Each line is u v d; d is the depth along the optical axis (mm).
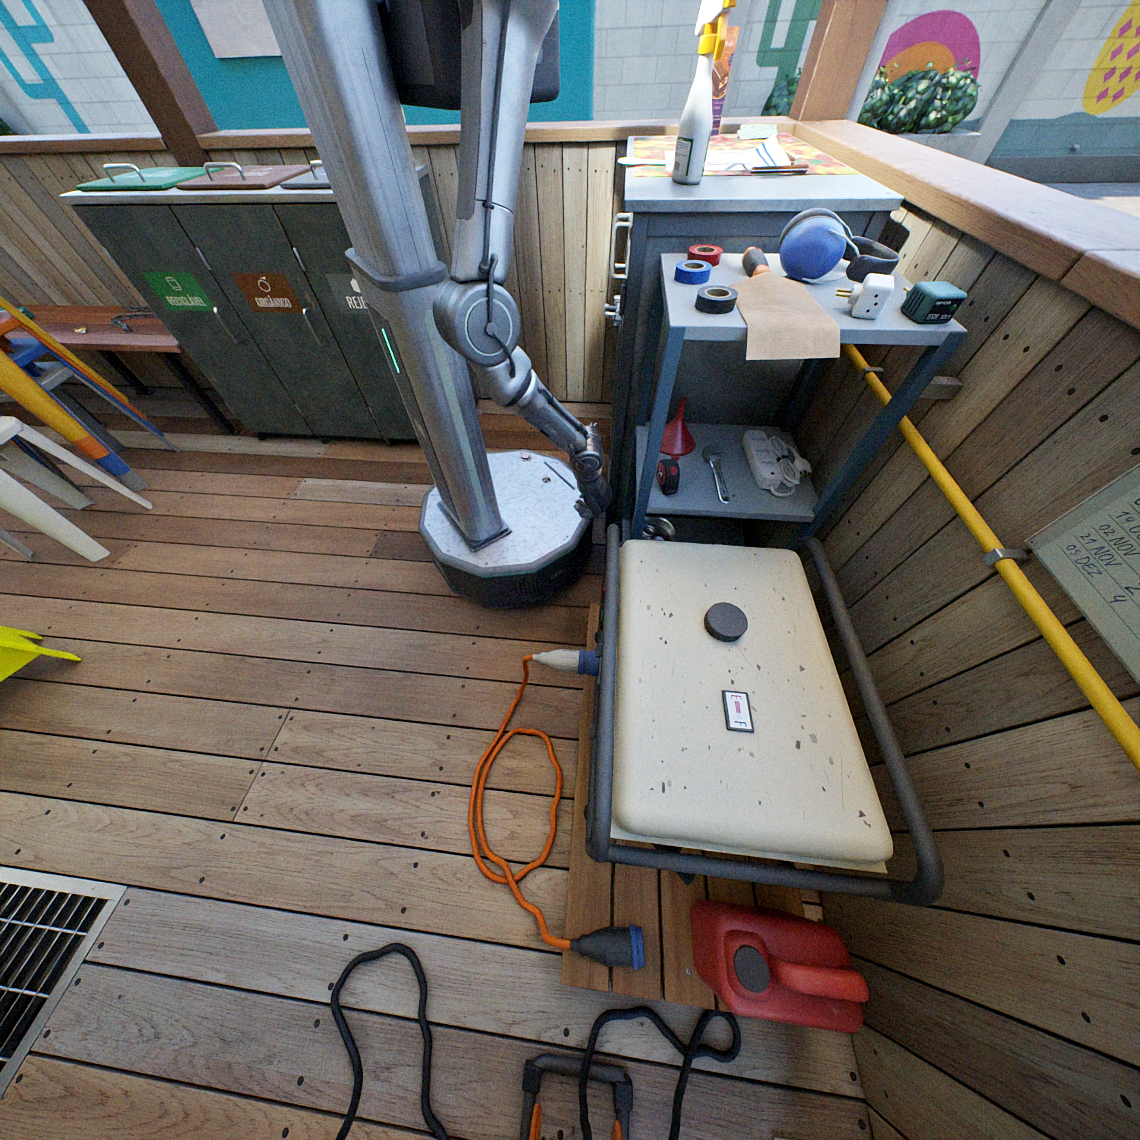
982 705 533
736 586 724
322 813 976
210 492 1721
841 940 611
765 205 712
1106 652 410
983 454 557
